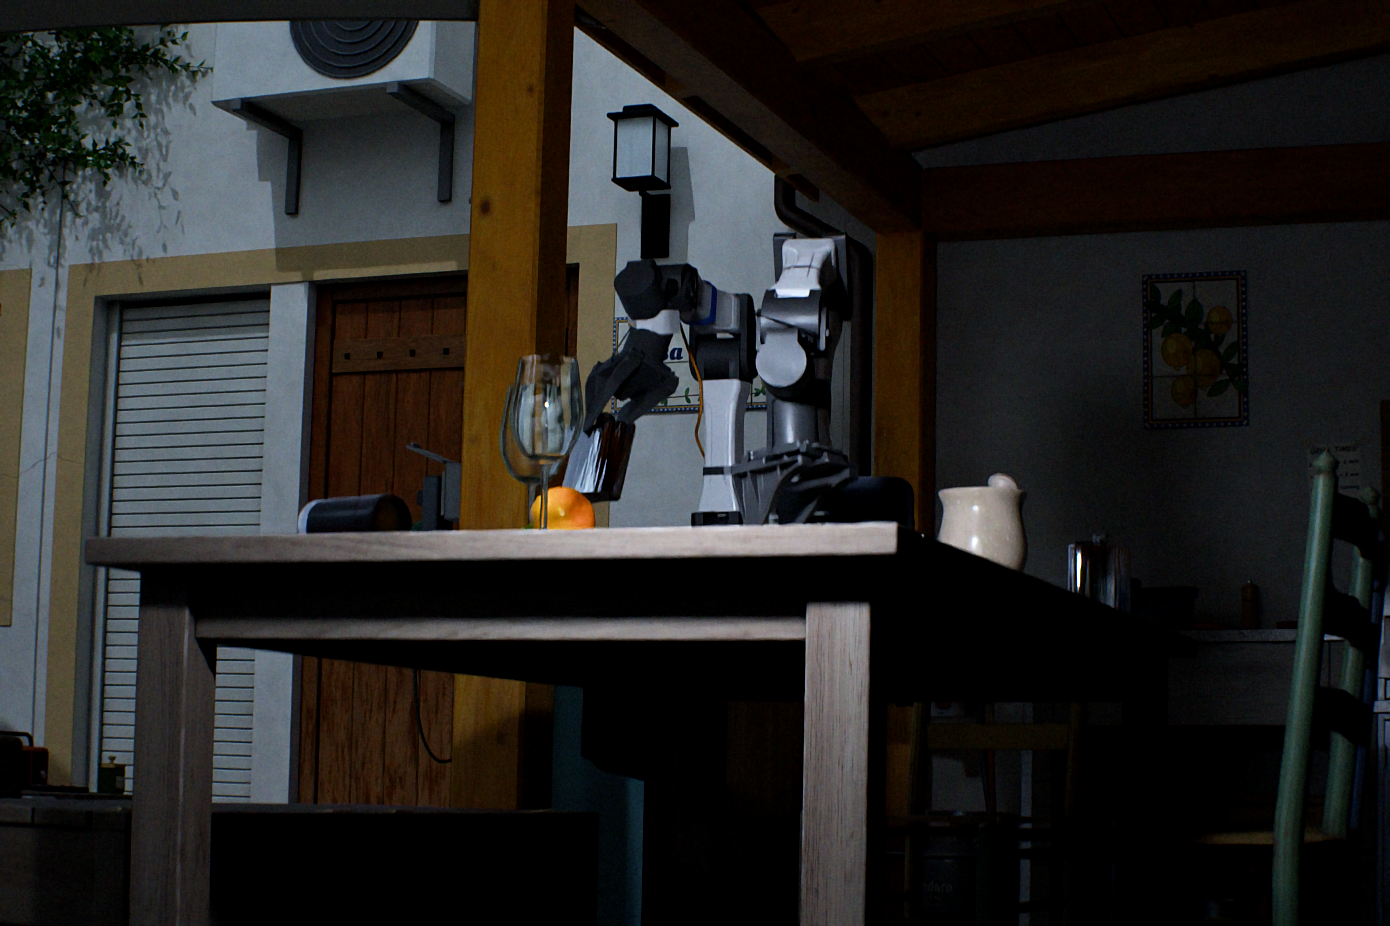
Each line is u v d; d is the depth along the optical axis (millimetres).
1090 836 2816
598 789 5485
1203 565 6643
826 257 2918
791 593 2330
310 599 2516
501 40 4426
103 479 8065
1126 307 6818
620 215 7417
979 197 6785
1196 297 6740
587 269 7427
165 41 8121
